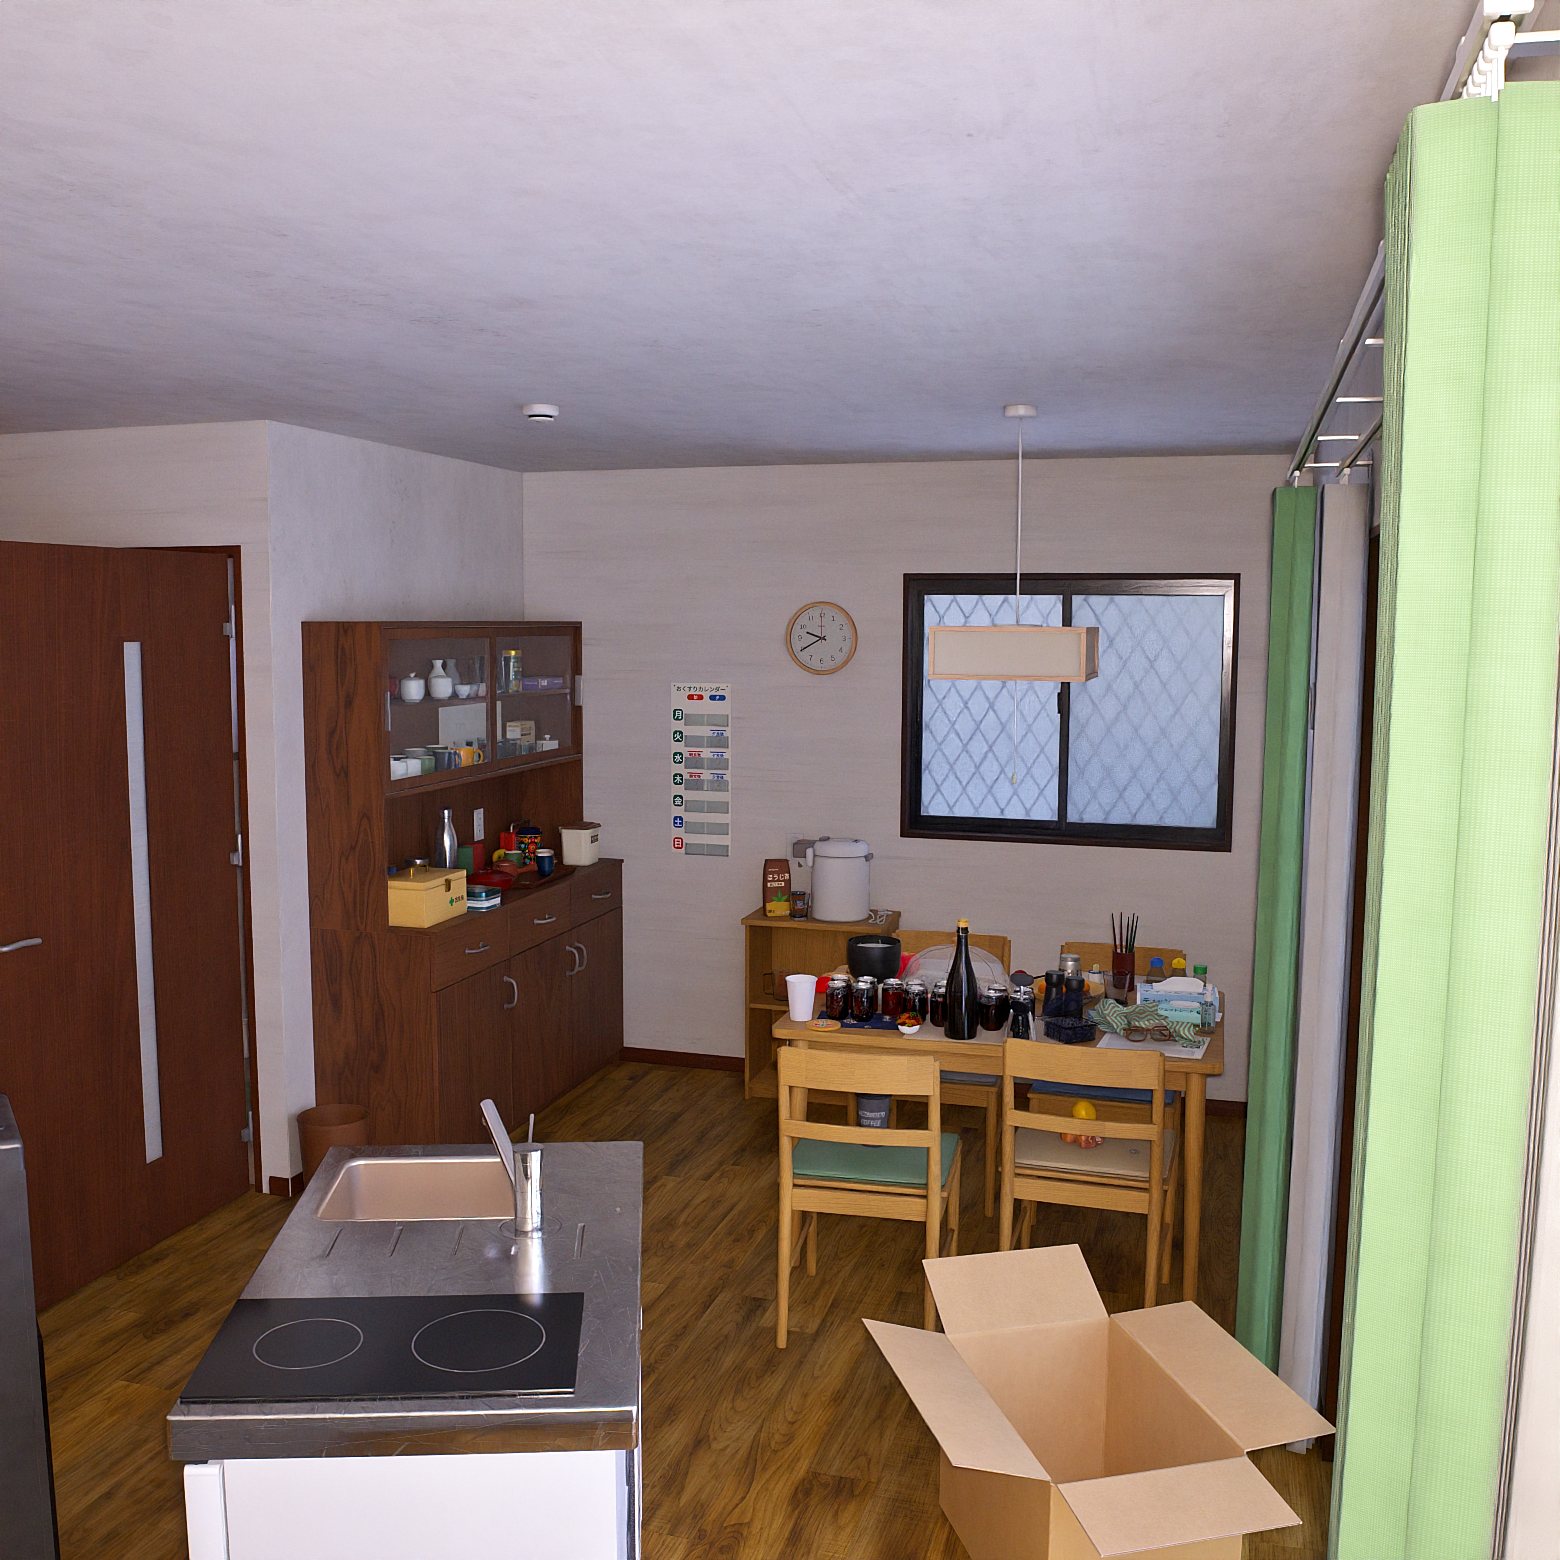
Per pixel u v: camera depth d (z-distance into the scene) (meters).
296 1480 1.868
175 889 4.295
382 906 4.623
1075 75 1.593
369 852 4.618
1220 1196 4.689
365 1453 1.869
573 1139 5.200
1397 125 1.730
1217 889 5.395
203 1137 4.445
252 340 3.141
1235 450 5.086
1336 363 1.792
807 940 5.840
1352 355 1.718
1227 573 5.274
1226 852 5.374
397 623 4.629
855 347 3.232
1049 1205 4.623
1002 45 1.511
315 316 2.895
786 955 5.871
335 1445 1.865
